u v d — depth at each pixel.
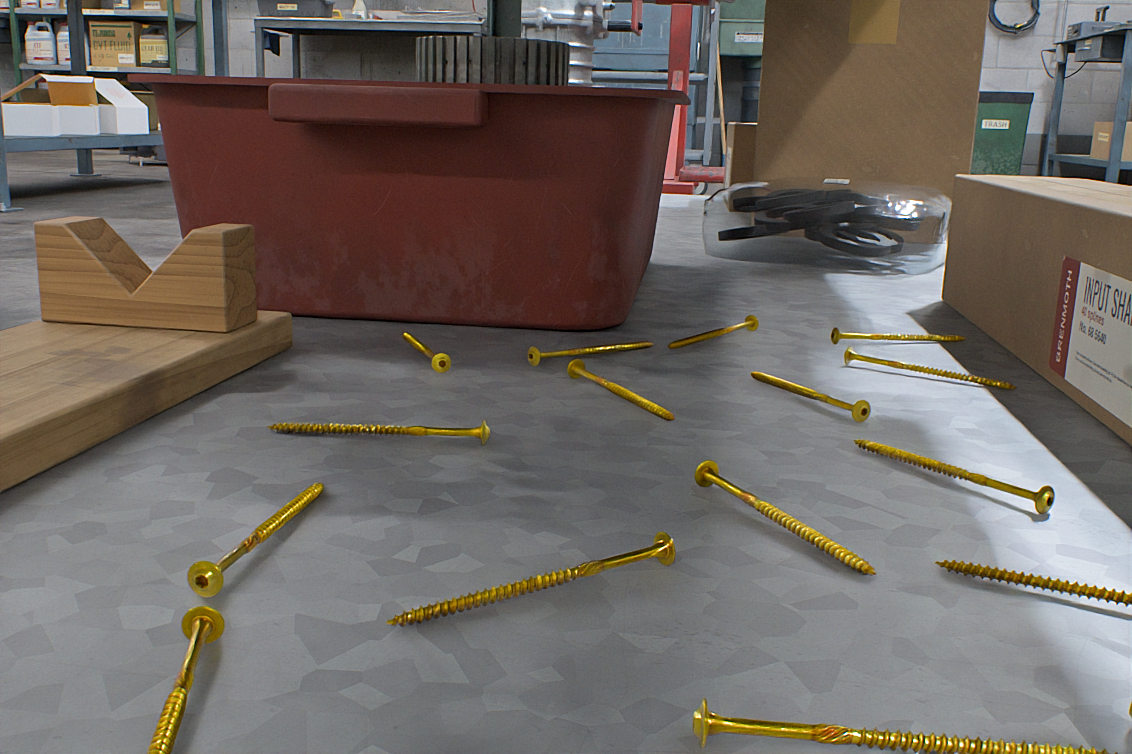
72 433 0.368
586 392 0.479
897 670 0.245
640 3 3.230
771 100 1.113
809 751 0.212
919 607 0.277
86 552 0.294
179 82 0.576
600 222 0.586
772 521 0.333
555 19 3.084
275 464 0.371
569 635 0.256
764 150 1.125
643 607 0.272
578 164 0.575
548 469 0.375
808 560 0.304
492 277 0.601
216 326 0.488
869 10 1.076
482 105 0.549
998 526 0.335
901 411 0.464
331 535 0.311
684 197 1.643
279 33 7.821
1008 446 0.419
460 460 0.381
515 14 1.678
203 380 0.458
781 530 0.326
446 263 0.602
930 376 0.530
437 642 0.251
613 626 0.262
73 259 0.492
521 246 0.594
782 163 1.124
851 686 0.237
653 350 0.569
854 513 0.342
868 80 1.091
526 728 0.217
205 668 0.236
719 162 7.594
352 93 0.552
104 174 5.237
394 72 7.769
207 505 0.331
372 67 7.783
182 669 0.225
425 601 0.272
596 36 3.235
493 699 0.227
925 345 0.604
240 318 0.500
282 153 0.594
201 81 0.574
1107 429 0.447
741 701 0.230
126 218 3.348
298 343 0.559
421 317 0.615
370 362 0.523
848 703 0.230
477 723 0.218
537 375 0.507
